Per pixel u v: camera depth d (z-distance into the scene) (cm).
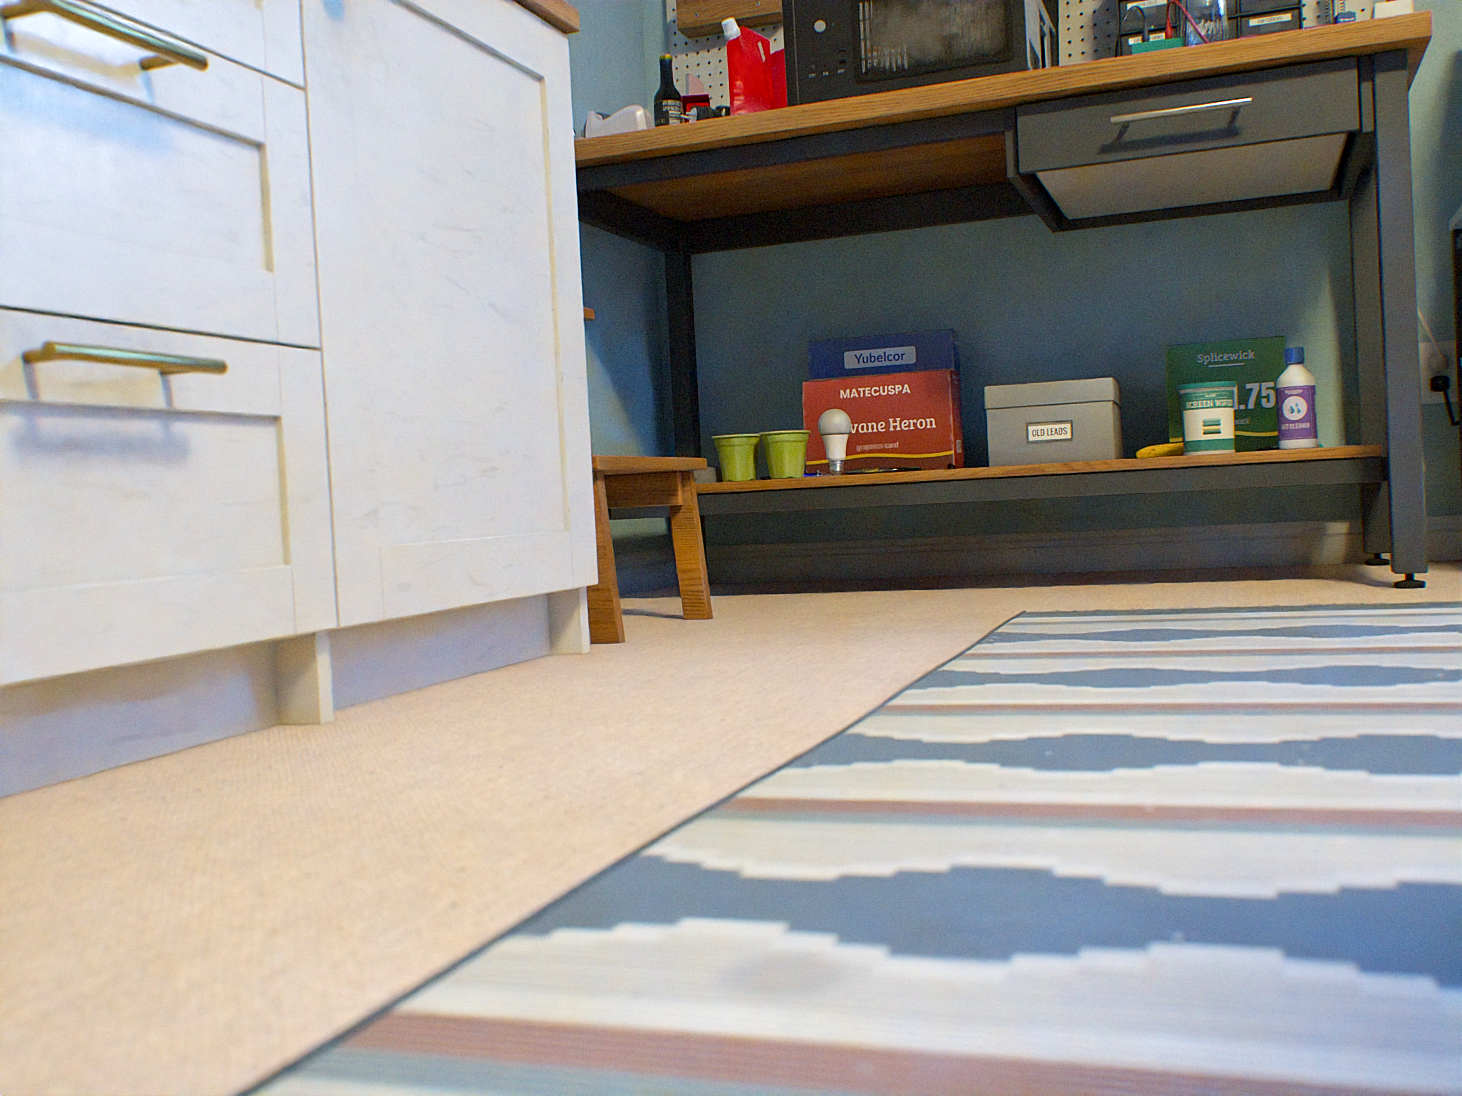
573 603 177.9
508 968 55.1
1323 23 266.9
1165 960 52.0
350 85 132.7
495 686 149.2
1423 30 200.9
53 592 97.5
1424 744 89.4
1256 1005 47.2
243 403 116.8
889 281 299.6
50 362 98.0
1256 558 276.0
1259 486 225.4
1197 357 260.7
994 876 64.5
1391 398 207.9
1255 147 222.1
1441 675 118.3
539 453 166.9
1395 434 208.0
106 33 98.9
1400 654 132.8
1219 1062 42.7
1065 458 242.3
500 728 119.9
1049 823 74.0
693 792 89.2
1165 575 264.1
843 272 302.9
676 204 286.5
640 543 303.0
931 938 56.0
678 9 303.5
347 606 129.0
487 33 157.7
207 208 114.8
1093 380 240.1
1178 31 261.7
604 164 249.9
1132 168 232.4
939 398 266.8
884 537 302.4
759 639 184.2
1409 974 49.3
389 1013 51.1
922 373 267.9
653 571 305.7
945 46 229.0
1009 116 225.7
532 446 165.3
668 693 136.4
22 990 57.2
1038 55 237.9
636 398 304.2
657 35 315.0
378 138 138.1
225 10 116.6
